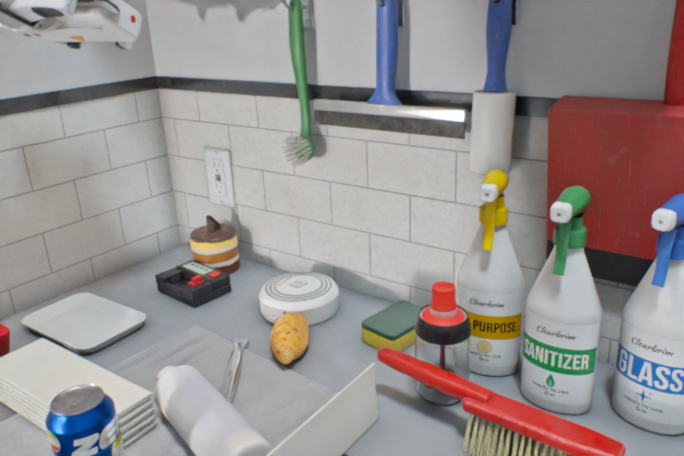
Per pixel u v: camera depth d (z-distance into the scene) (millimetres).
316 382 805
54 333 953
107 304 1018
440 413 736
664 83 679
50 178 1058
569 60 731
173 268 1096
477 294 766
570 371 700
